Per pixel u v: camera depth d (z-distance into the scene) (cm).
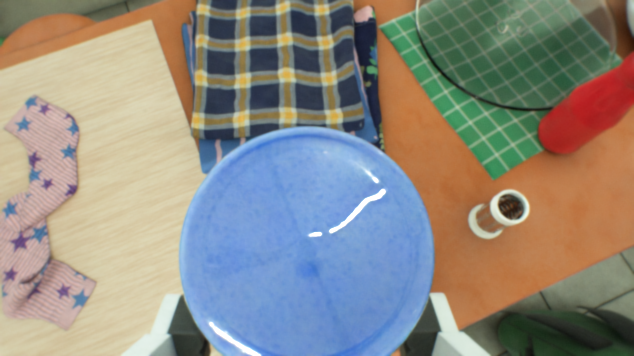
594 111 48.2
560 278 53.8
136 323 52.2
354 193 10.4
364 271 10.1
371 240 10.2
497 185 57.7
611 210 56.5
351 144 10.4
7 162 59.1
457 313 52.5
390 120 60.9
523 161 58.8
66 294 52.8
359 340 9.6
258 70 59.1
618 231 55.6
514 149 59.2
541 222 56.0
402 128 60.5
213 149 56.5
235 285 9.9
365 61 62.5
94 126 60.8
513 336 109.9
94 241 55.5
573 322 104.0
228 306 9.7
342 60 59.7
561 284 126.2
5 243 54.9
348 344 9.6
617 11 66.7
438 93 62.1
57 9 151.7
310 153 10.4
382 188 10.2
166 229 55.9
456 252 54.9
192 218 10.0
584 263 54.3
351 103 57.4
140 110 61.6
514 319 113.8
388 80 63.0
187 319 12.3
